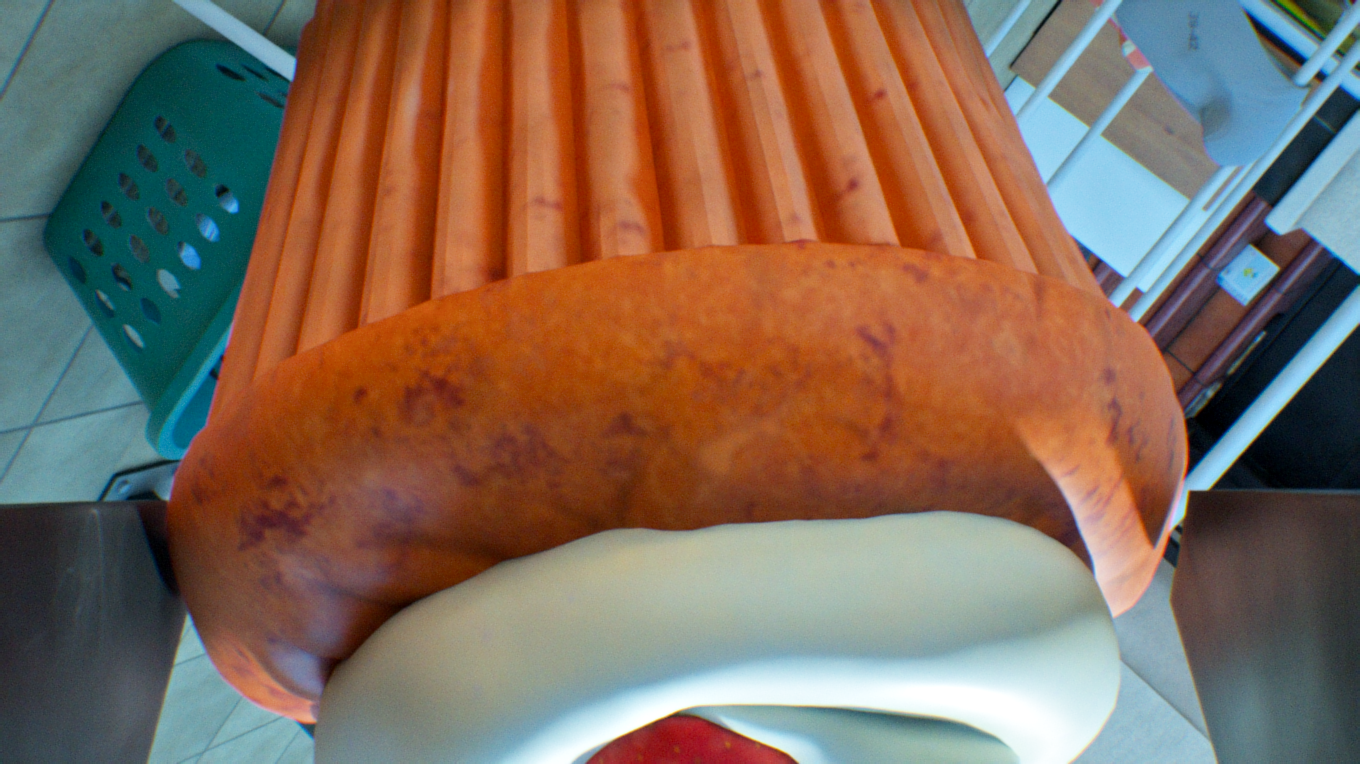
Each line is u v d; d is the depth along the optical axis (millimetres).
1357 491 137
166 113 2126
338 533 140
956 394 134
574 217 139
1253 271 5647
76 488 2685
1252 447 6185
